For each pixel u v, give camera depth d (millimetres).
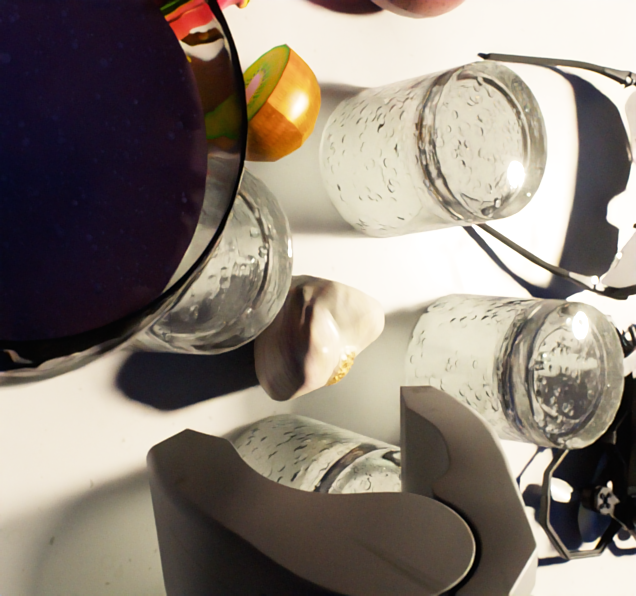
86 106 201
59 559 370
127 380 387
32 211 194
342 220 451
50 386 368
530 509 527
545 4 535
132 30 206
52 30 197
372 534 215
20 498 361
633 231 581
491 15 510
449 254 492
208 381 409
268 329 394
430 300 484
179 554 246
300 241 437
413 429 279
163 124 211
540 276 532
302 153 438
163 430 396
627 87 539
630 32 580
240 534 217
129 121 207
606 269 566
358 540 213
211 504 230
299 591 201
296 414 436
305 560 207
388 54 468
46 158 196
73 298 199
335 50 449
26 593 363
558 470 541
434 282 485
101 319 202
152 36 209
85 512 376
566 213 545
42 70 196
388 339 468
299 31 437
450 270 492
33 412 364
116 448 384
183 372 402
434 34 486
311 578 201
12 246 192
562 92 543
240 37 418
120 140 205
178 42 212
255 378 423
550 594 537
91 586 378
